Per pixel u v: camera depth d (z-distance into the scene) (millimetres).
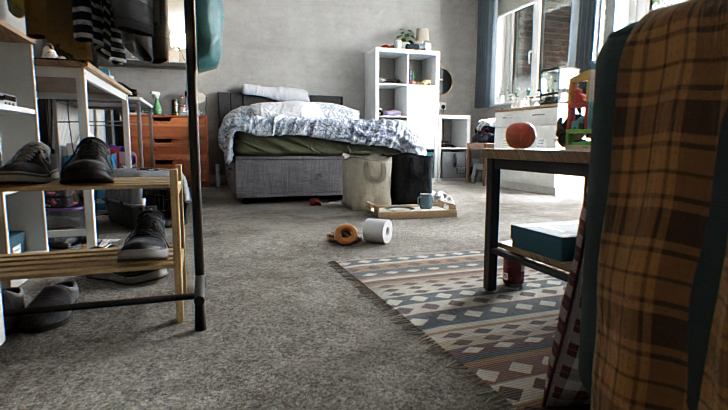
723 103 447
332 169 3691
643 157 526
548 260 1258
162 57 1369
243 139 3445
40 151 1210
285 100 5297
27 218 1740
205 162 4849
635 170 535
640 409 521
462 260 1870
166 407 837
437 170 5699
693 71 470
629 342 527
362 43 5648
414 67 5889
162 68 4961
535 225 1393
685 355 493
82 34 1005
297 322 1234
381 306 1357
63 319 1205
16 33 1529
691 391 489
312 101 5449
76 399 862
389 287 1519
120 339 1124
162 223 1369
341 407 840
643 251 516
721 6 446
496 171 1434
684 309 491
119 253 1191
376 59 5302
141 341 1113
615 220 561
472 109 6178
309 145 3604
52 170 1267
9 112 1603
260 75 5322
